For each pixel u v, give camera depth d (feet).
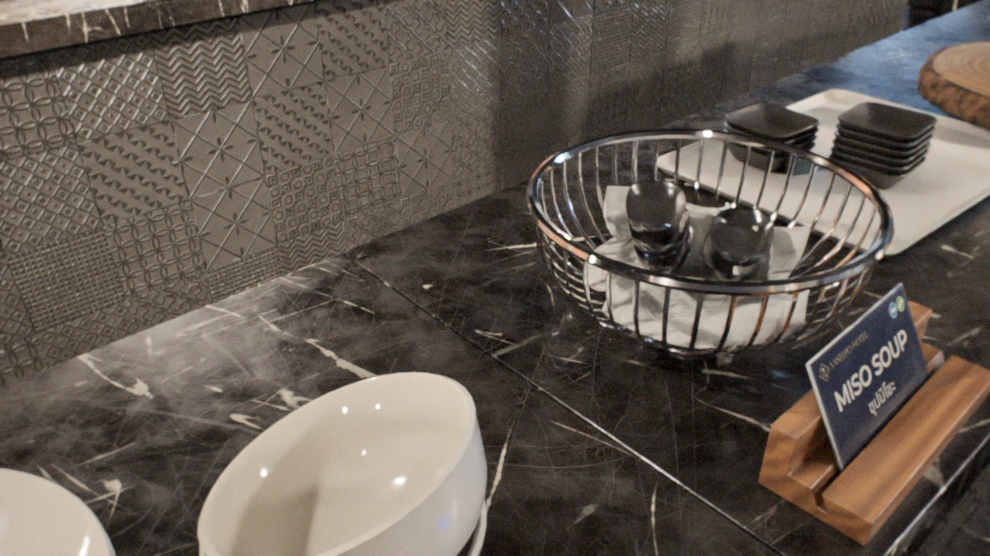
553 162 1.829
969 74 2.881
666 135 1.982
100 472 1.459
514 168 8.590
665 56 9.583
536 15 7.926
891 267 2.042
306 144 6.753
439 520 0.937
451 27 7.285
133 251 6.109
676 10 9.374
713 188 2.375
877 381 1.471
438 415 1.180
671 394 1.628
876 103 2.483
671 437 1.522
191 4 5.579
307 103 6.605
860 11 12.441
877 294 1.936
